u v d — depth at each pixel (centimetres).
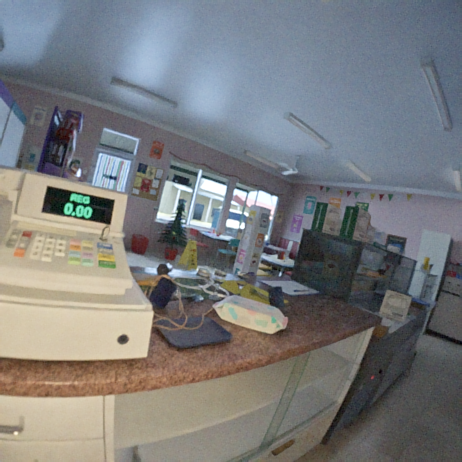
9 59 245.5
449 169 333.2
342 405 112.6
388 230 552.2
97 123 453.4
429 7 94.9
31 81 339.9
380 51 165.2
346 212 142.8
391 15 120.7
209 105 389.2
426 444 110.0
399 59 164.2
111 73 313.5
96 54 258.4
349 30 155.0
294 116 352.5
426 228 476.3
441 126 233.3
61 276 32.0
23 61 260.2
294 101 310.5
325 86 252.8
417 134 278.0
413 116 242.4
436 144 279.3
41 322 27.5
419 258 409.8
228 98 349.3
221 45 221.9
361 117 295.1
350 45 172.8
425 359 266.9
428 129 253.8
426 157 331.3
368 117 288.3
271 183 782.3
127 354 36.5
